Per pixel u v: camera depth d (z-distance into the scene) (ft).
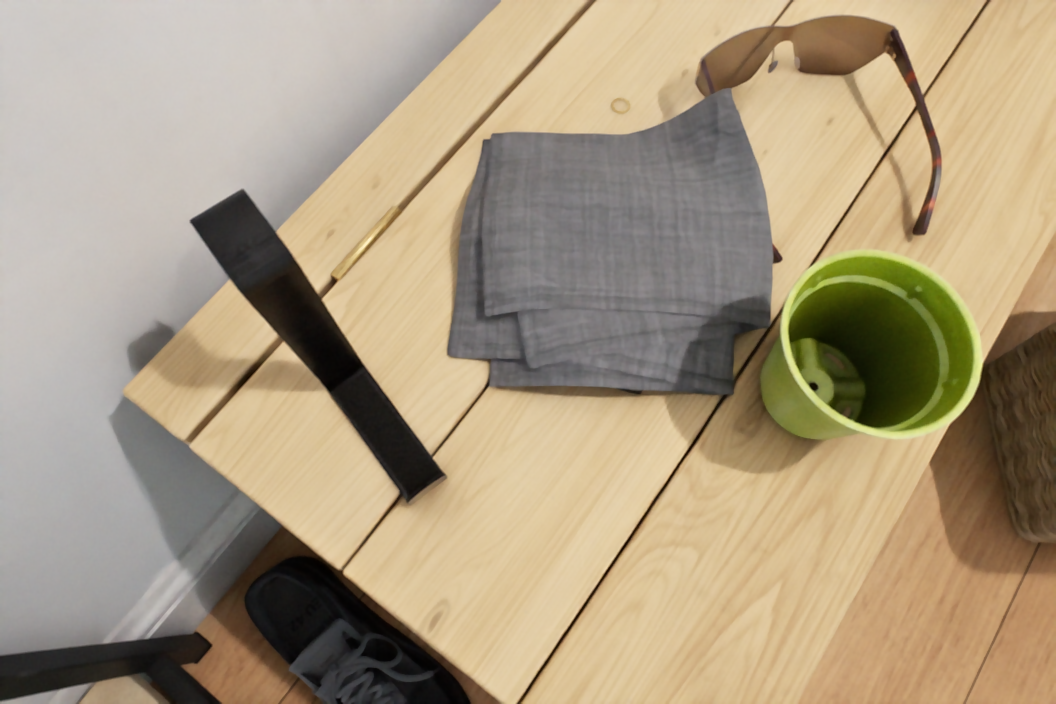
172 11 1.101
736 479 1.299
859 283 1.196
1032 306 3.052
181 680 2.166
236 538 2.403
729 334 1.337
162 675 2.170
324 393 1.347
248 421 1.327
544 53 1.655
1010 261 1.455
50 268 1.192
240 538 2.432
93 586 1.920
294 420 1.329
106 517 1.775
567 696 1.175
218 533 2.307
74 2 0.971
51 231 1.151
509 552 1.252
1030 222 1.486
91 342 1.373
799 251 1.458
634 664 1.192
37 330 1.246
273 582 2.522
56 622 1.871
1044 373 2.555
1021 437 2.681
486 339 1.359
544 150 1.486
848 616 2.621
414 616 1.215
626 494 1.288
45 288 1.208
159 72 1.146
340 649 2.264
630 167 1.455
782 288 1.430
